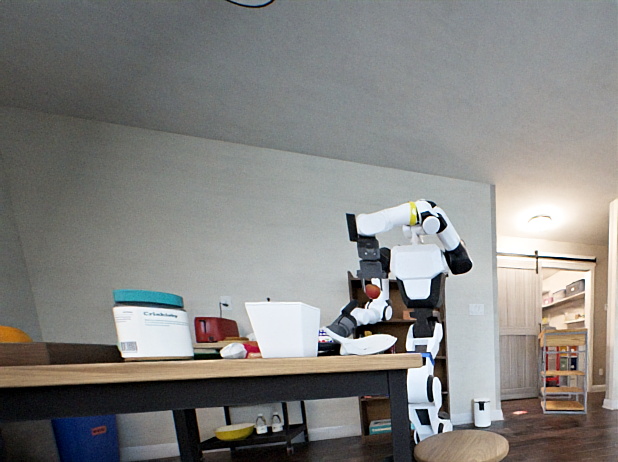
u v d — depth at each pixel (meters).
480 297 2.731
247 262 2.136
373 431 2.296
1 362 0.378
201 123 1.859
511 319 3.949
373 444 2.242
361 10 1.280
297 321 0.483
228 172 2.044
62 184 1.797
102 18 1.277
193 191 1.996
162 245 1.976
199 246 2.039
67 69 1.492
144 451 2.057
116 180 1.870
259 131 1.940
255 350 0.768
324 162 2.218
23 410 0.369
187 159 1.968
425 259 1.275
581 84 1.674
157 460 2.040
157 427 2.076
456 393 2.761
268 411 2.284
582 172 2.510
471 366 2.778
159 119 1.818
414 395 1.270
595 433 2.337
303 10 1.273
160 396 0.411
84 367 0.354
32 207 1.768
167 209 1.964
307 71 1.544
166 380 0.384
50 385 0.348
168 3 1.232
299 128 1.926
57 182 1.789
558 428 2.521
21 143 1.725
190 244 2.022
